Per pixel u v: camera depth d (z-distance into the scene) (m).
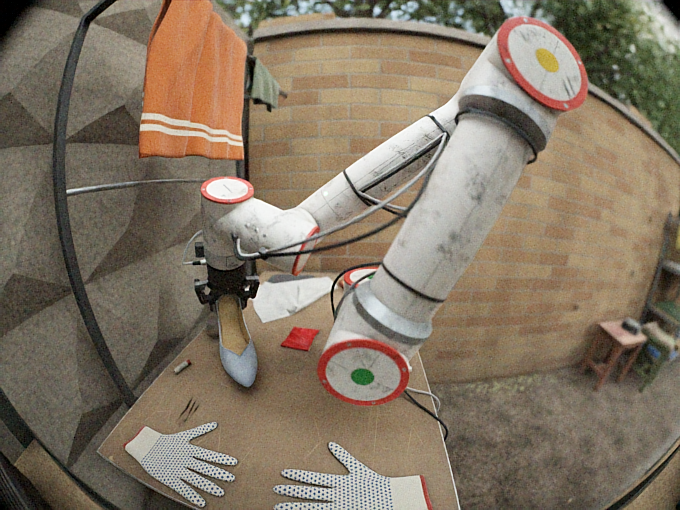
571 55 0.110
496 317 1.191
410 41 0.743
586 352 1.265
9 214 0.118
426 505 0.218
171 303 0.611
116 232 0.382
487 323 1.207
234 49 0.373
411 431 0.358
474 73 0.185
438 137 0.305
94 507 0.063
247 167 1.071
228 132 0.450
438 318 1.210
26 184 0.144
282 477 0.273
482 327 1.217
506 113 0.168
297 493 0.244
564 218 0.964
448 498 0.231
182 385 0.424
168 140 0.276
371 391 0.291
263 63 0.813
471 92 0.184
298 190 1.028
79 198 0.278
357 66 0.812
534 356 1.282
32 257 0.177
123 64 0.260
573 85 0.126
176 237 0.622
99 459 0.245
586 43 1.718
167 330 0.571
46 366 0.190
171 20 0.167
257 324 0.688
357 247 1.105
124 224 0.400
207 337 0.605
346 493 0.251
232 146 0.481
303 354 0.567
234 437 0.330
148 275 0.514
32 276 0.178
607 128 0.722
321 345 0.605
